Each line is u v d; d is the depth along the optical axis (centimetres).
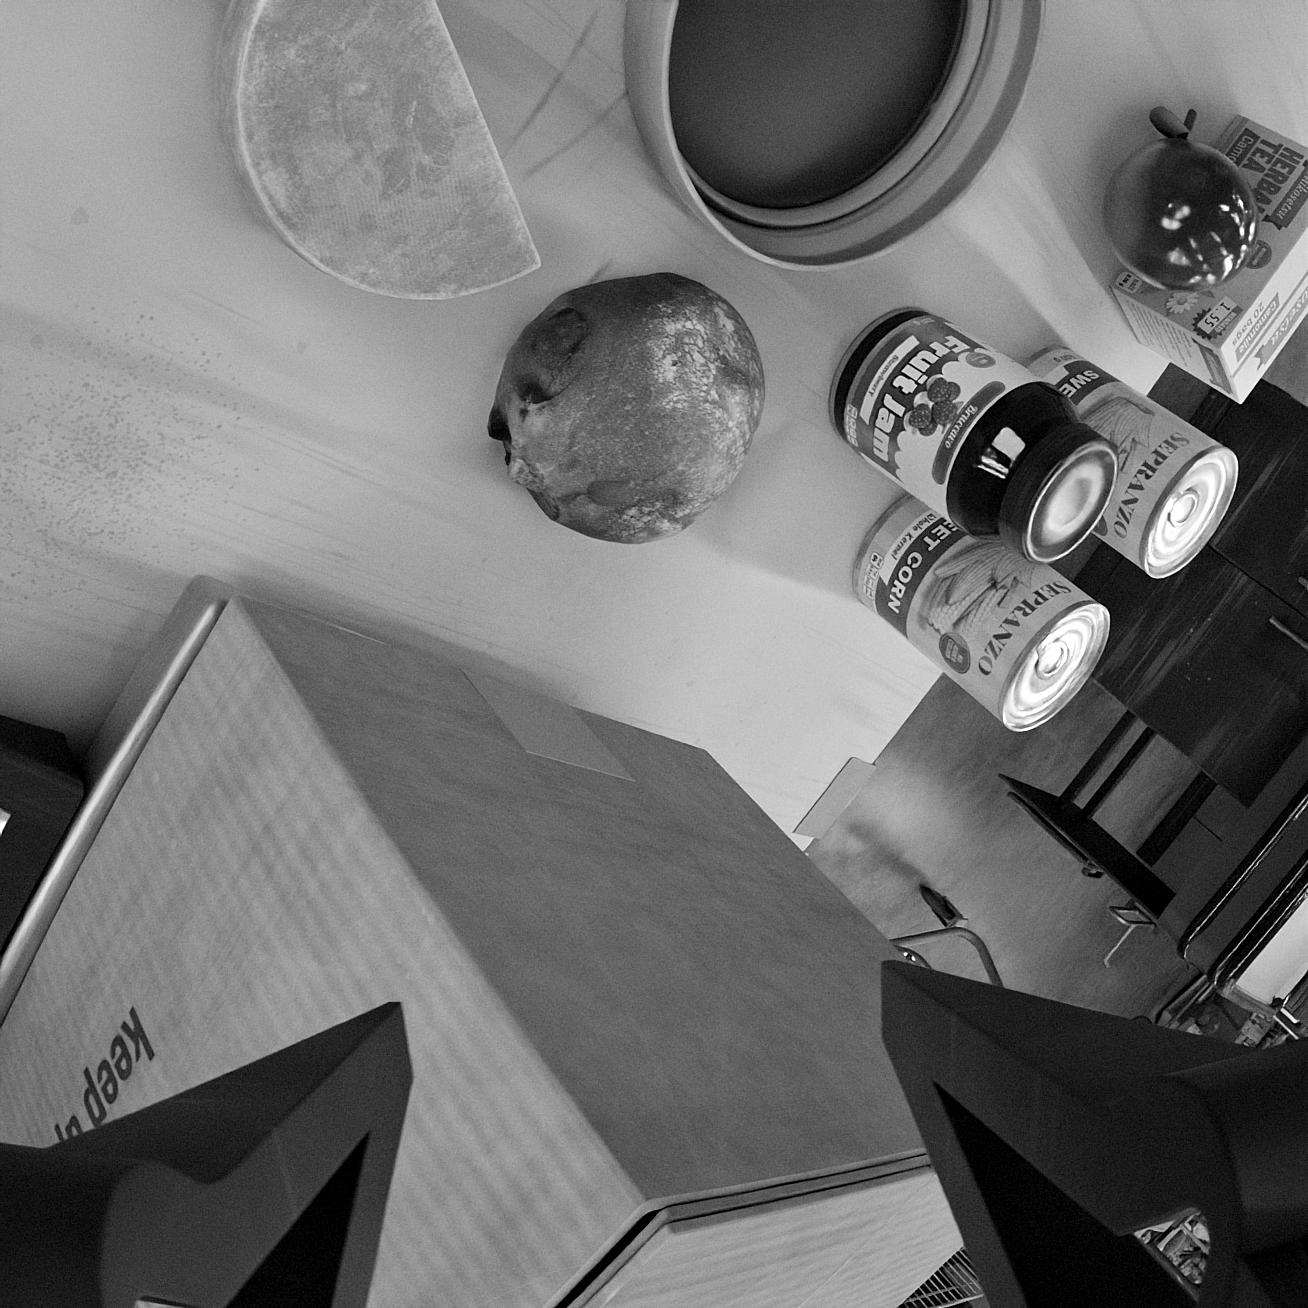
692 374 42.2
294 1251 11.2
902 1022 13.7
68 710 41.3
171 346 36.0
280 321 37.8
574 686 56.6
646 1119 27.3
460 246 36.7
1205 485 58.3
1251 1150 7.1
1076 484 49.2
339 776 32.9
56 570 37.9
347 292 38.6
